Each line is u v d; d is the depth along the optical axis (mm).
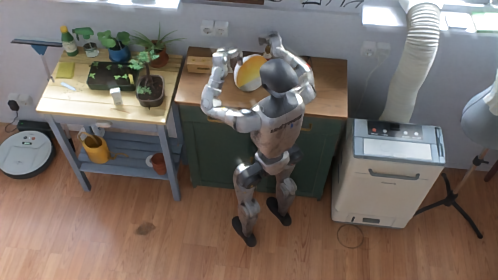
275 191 2850
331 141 2386
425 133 2294
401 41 2288
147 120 2266
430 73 2432
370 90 2583
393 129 2306
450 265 2697
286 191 2531
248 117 1860
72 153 2644
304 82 1963
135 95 2353
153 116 2280
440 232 2809
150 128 2344
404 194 2449
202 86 2307
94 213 2876
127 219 2854
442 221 2849
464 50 2287
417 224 2838
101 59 2489
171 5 2197
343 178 2459
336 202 2644
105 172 2747
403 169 2270
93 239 2782
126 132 2950
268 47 2262
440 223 2841
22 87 2917
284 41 2374
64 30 2372
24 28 2511
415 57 2024
